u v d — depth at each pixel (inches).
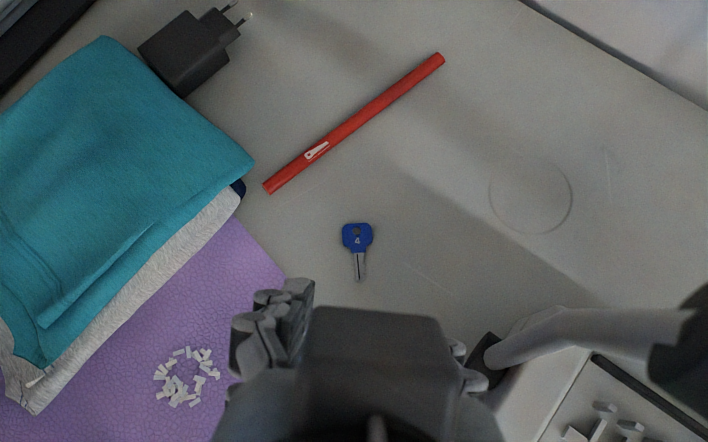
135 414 15.03
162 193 15.24
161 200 15.13
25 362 14.70
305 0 18.81
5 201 15.59
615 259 16.26
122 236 14.83
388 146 17.31
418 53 18.21
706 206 16.68
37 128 16.28
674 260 16.24
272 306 8.39
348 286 16.12
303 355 4.28
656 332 4.55
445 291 16.05
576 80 17.88
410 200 16.82
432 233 16.53
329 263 16.31
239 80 18.00
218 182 15.75
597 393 11.47
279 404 5.13
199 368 15.35
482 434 5.00
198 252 16.25
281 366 6.51
